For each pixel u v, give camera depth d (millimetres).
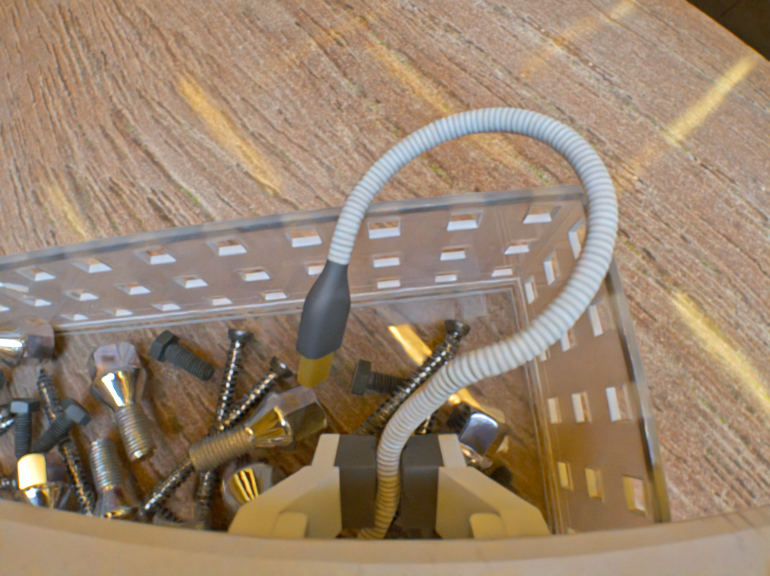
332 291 105
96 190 209
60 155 220
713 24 231
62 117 230
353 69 224
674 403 160
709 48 223
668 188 191
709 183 192
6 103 241
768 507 55
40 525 53
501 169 199
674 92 211
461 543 56
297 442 145
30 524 53
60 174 215
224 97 224
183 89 228
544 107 210
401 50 228
